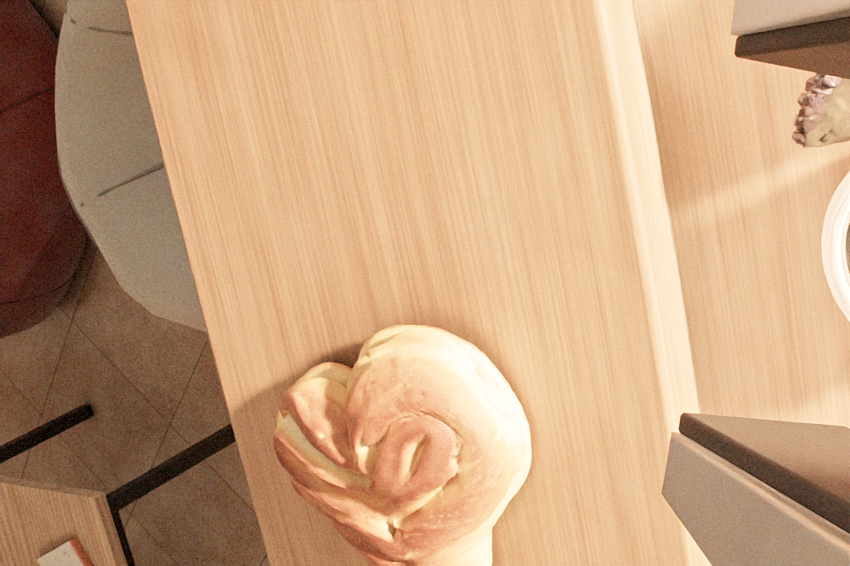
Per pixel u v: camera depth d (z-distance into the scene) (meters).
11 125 2.177
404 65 0.553
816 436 0.106
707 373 0.687
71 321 2.560
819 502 0.084
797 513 0.085
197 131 0.644
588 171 0.516
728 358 0.676
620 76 0.499
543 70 0.513
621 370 0.539
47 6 2.286
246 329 0.671
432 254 0.579
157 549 2.652
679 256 0.673
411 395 0.553
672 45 0.635
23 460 2.865
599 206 0.519
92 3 1.707
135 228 1.781
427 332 0.568
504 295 0.563
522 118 0.527
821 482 0.087
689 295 0.678
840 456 0.098
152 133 1.813
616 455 0.555
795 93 0.605
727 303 0.666
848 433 0.110
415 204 0.575
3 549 2.214
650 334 0.525
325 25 0.572
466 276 0.572
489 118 0.536
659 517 0.552
